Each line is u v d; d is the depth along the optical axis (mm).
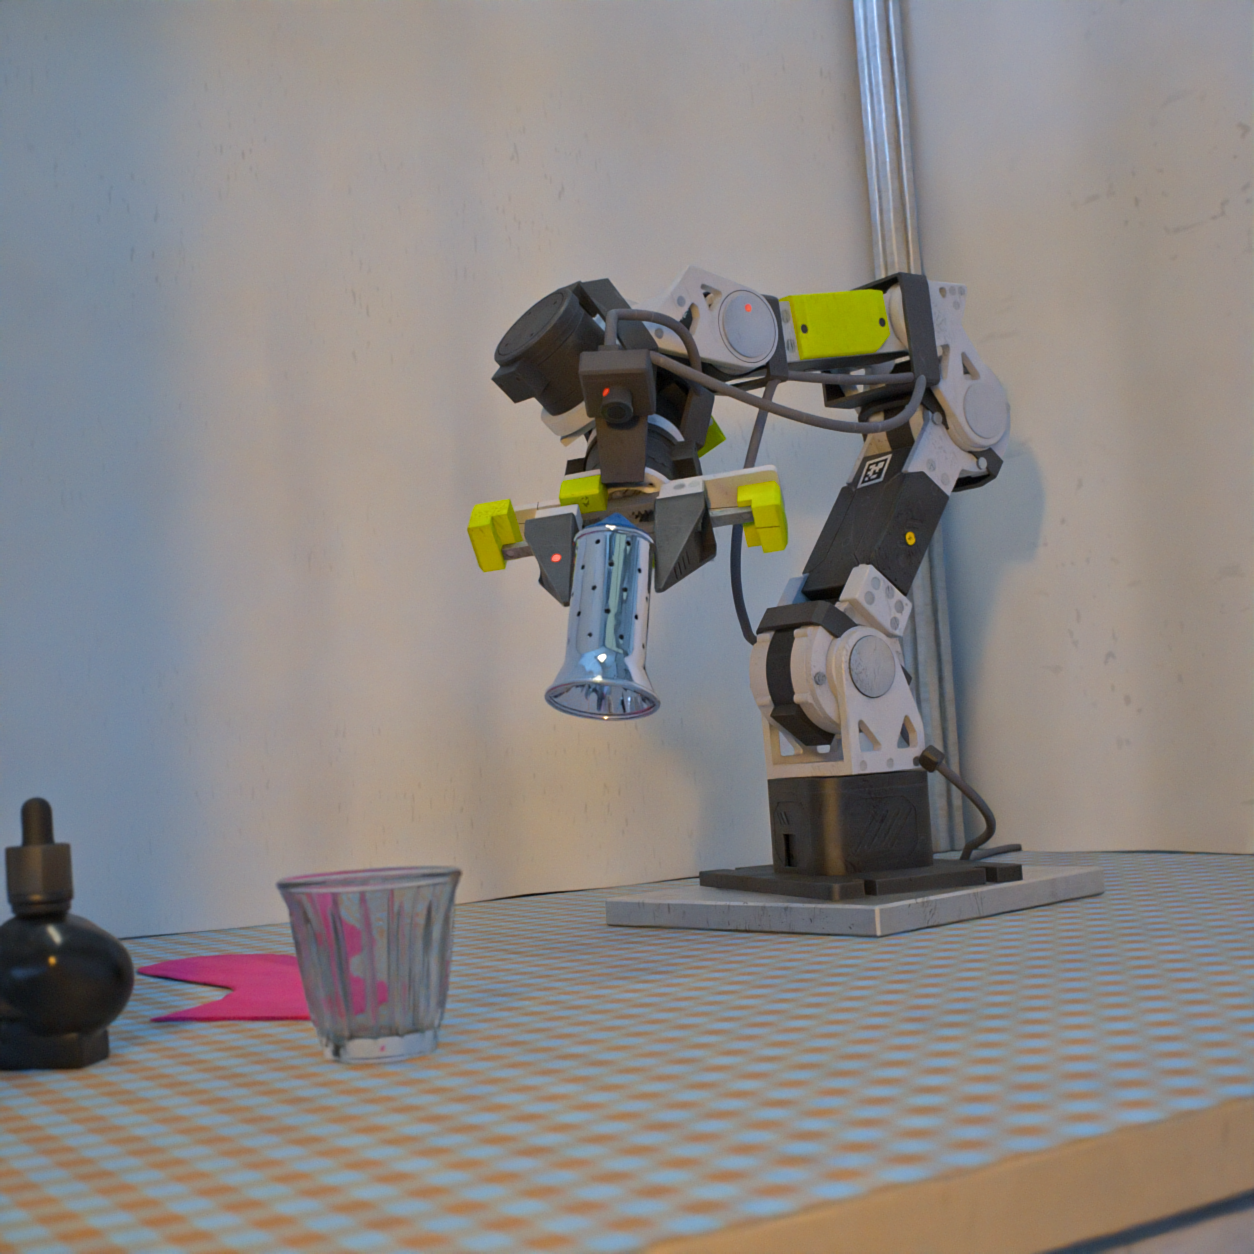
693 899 1058
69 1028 672
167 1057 692
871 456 1161
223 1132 543
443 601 1355
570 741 1408
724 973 846
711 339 1018
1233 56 1311
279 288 1306
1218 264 1321
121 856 1218
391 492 1343
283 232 1314
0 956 671
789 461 1545
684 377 982
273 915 1256
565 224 1438
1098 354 1447
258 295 1293
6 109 1214
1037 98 1486
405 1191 456
